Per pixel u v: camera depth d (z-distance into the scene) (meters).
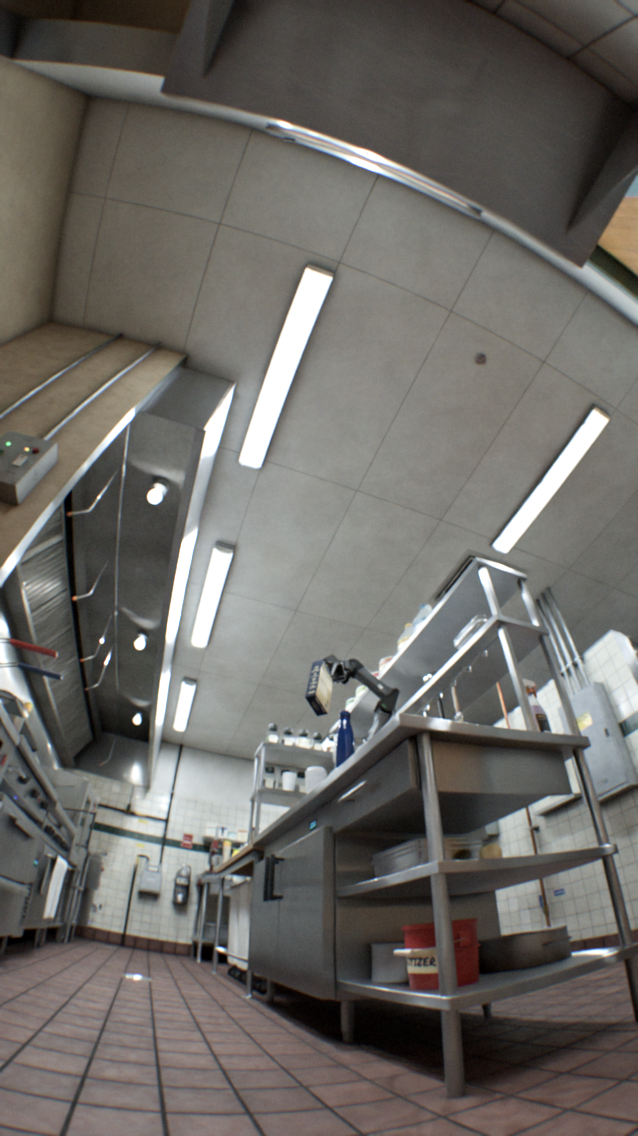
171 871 4.208
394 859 1.089
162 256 1.710
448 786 1.040
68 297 1.790
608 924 1.801
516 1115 0.356
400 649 2.406
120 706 4.530
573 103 0.320
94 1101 0.351
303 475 2.638
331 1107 0.451
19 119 0.864
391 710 1.744
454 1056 0.523
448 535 2.968
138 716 4.525
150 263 1.728
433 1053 0.730
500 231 1.632
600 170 0.377
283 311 1.952
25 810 1.646
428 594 3.374
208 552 3.060
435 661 2.270
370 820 1.265
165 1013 1.042
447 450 2.515
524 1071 0.524
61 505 2.345
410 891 1.104
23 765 1.470
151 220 1.577
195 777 5.177
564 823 2.452
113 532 2.801
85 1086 0.393
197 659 3.978
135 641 3.655
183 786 5.026
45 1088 0.344
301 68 0.314
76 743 4.371
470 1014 1.109
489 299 1.887
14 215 1.166
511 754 1.188
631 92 0.279
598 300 1.826
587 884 2.070
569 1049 0.585
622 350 2.003
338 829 1.320
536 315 1.924
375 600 3.415
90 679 3.964
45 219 1.370
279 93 0.336
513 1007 1.106
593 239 0.447
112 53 0.702
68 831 2.321
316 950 1.091
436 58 0.301
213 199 1.539
